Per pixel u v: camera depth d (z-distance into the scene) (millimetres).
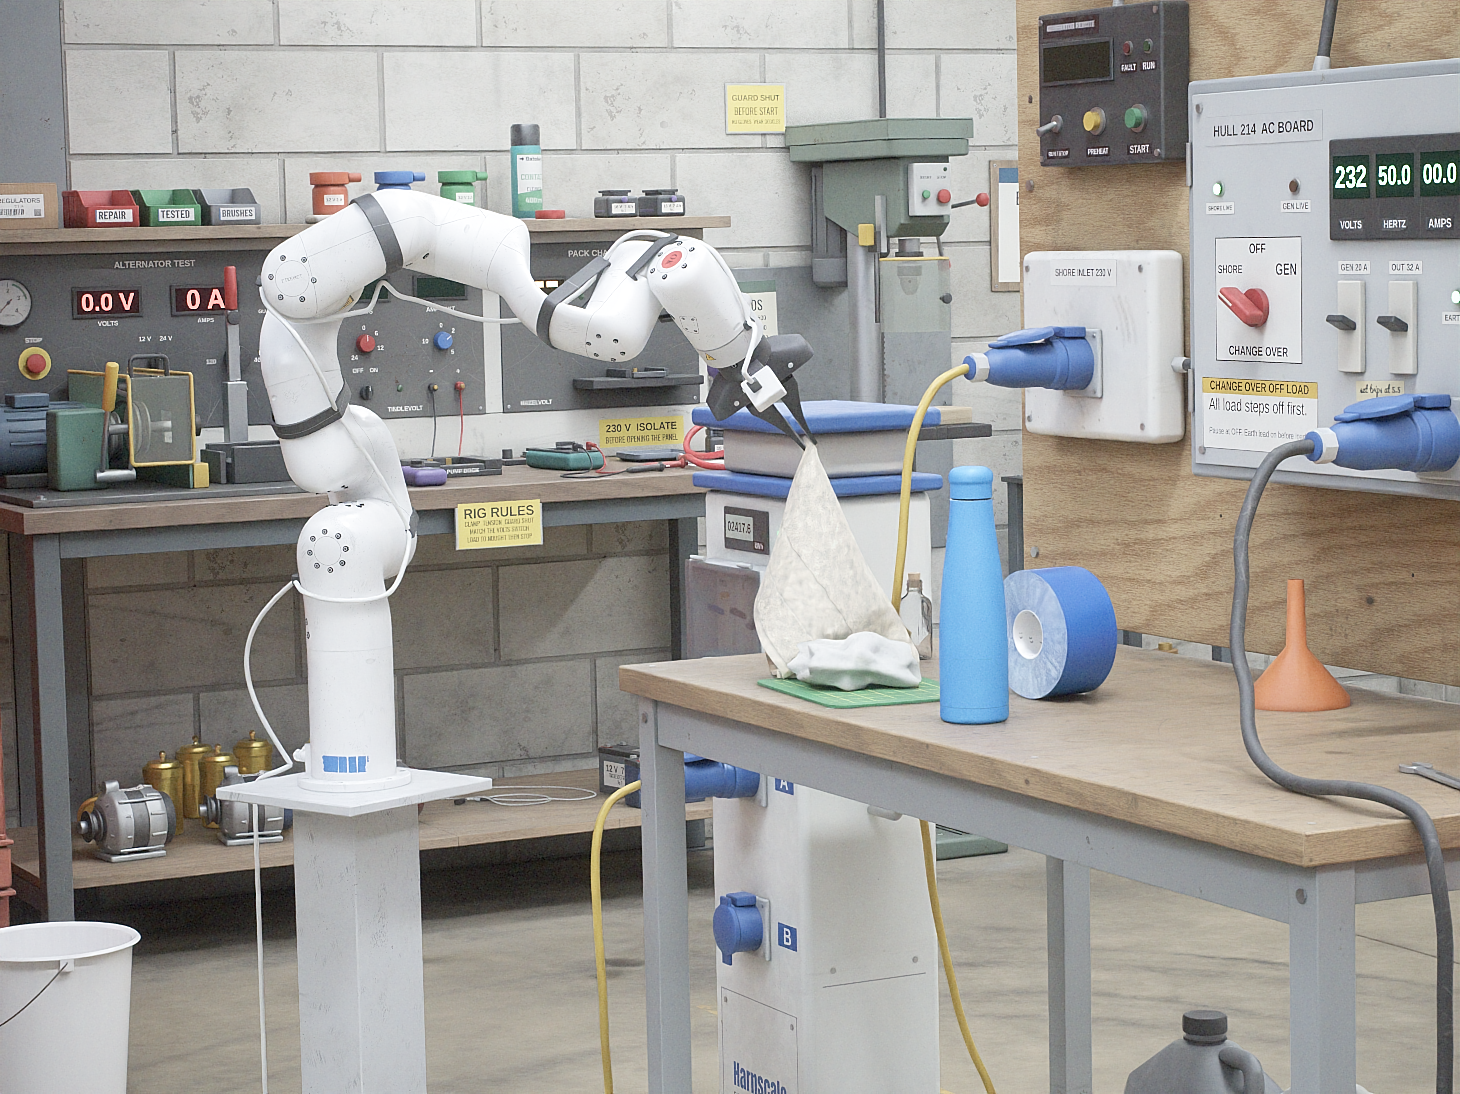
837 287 7556
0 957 5194
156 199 6770
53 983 5202
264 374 3726
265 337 3734
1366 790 2847
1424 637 3502
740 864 4379
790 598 3746
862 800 3488
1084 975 4216
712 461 6932
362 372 6893
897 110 7600
